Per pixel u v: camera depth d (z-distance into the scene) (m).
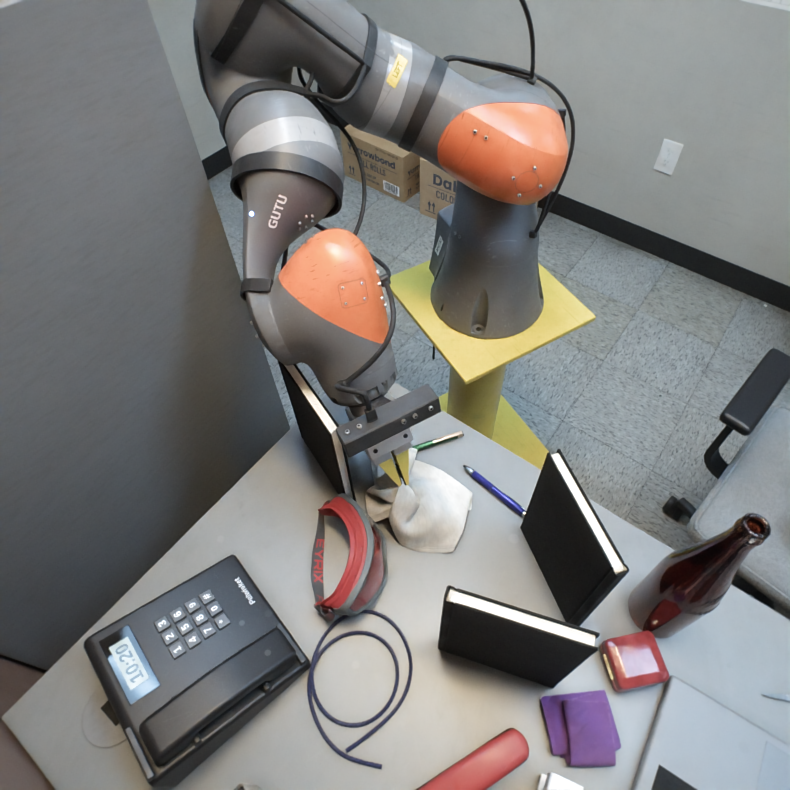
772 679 0.691
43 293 0.642
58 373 0.708
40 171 0.577
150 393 0.855
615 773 0.637
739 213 1.946
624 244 2.301
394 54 0.755
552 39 1.947
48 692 0.695
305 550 0.801
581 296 2.124
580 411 1.814
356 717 0.675
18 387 0.672
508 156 0.802
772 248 1.954
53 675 0.707
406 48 0.767
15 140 0.545
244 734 0.666
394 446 0.737
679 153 1.934
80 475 0.817
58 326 0.677
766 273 2.025
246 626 0.711
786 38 1.556
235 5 0.653
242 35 0.676
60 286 0.655
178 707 0.601
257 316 0.643
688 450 1.722
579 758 0.630
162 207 0.717
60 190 0.603
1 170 0.548
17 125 0.541
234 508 0.840
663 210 2.112
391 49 0.754
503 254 1.001
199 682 0.620
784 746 0.636
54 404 0.724
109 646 0.661
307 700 0.687
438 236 1.169
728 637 0.721
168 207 0.724
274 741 0.661
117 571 0.991
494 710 0.677
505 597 0.757
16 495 0.742
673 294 2.125
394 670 0.706
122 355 0.777
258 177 0.650
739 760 0.629
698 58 1.716
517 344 1.116
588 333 2.013
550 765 0.643
